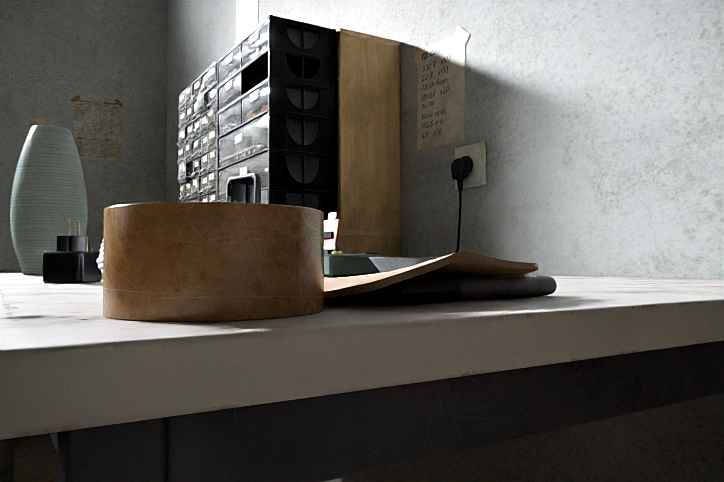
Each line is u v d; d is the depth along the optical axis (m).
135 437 0.221
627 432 0.844
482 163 1.090
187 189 1.674
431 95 1.232
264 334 0.207
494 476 1.062
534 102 0.999
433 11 1.233
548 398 0.346
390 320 0.241
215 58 2.441
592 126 0.902
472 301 0.352
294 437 0.262
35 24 2.805
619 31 0.866
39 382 0.170
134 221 0.246
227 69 1.459
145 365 0.186
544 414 0.343
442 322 0.248
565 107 0.945
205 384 0.195
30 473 2.223
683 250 0.780
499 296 0.369
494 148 1.077
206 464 0.241
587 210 0.907
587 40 0.912
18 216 1.170
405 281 0.323
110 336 0.194
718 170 0.744
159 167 3.076
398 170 1.315
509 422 0.329
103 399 0.179
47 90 2.821
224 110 1.409
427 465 1.224
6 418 0.166
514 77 1.038
